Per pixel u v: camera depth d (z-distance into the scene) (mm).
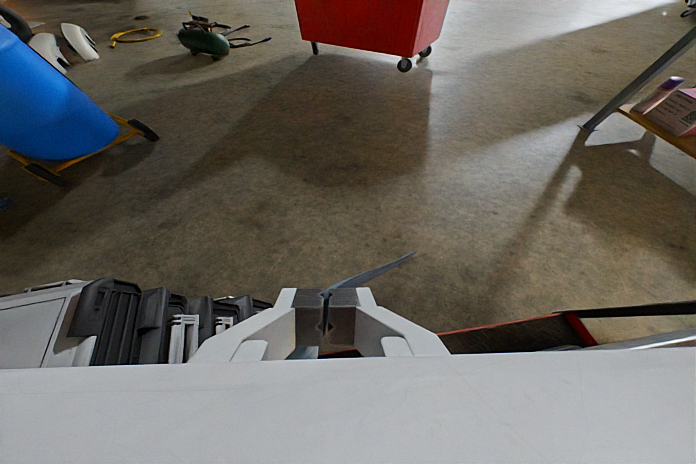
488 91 1887
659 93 1266
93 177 1420
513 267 1031
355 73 2119
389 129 1627
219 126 1695
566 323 776
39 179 1288
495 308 935
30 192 1360
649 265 1022
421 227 1161
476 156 1449
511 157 1437
